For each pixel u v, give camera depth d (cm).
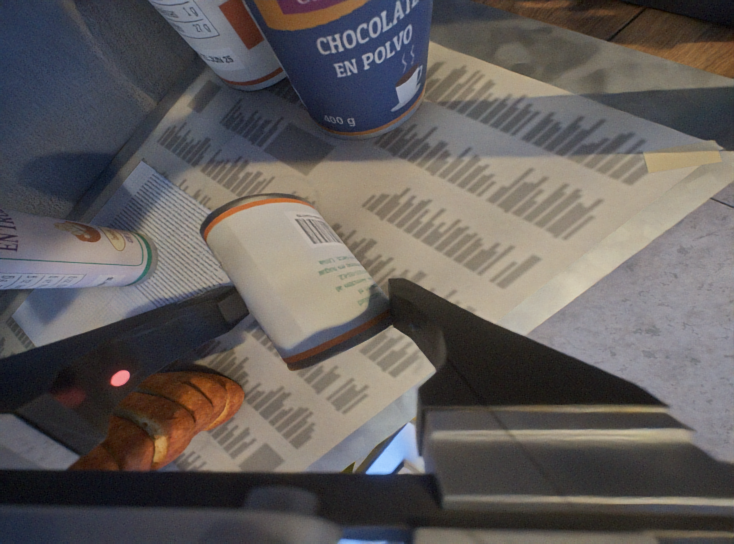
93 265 16.6
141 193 21.7
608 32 20.6
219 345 18.8
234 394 16.9
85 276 16.7
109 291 21.9
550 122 14.1
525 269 14.0
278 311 9.5
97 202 23.0
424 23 10.9
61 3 15.2
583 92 13.9
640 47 20.0
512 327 14.1
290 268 9.7
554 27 14.4
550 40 14.5
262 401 17.6
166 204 20.9
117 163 22.8
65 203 23.6
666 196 12.7
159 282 20.6
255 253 9.9
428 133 15.8
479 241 14.7
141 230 21.4
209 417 14.5
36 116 18.2
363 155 16.8
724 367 63.2
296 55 10.9
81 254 15.8
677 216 12.5
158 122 21.8
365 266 16.3
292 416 17.0
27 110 17.6
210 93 20.4
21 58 15.8
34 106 17.7
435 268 15.2
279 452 17.1
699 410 63.9
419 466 35.7
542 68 14.5
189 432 12.8
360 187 16.7
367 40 10.0
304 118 18.1
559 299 13.6
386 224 16.1
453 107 15.5
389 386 15.5
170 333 8.5
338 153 17.3
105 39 17.5
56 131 19.4
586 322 70.9
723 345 63.5
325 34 9.6
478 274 14.6
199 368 19.1
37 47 15.9
